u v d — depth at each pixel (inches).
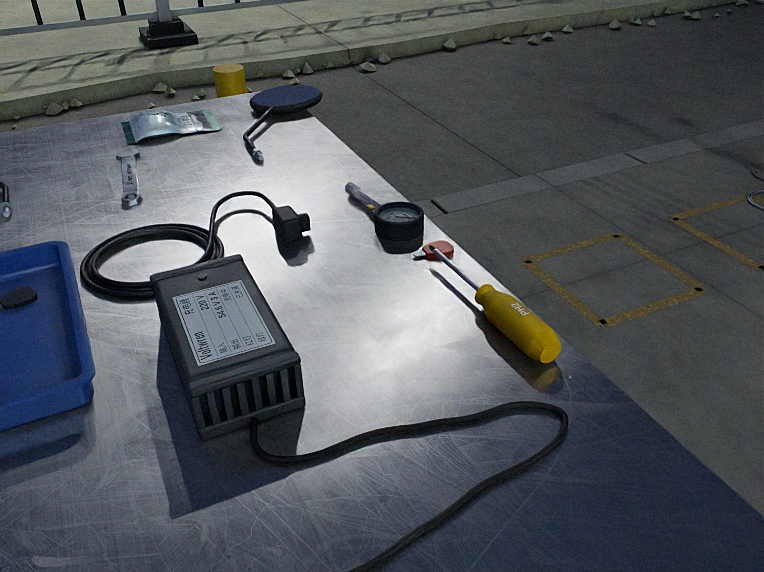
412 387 22.10
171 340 21.31
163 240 30.40
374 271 27.91
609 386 21.95
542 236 97.33
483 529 17.61
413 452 19.81
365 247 29.51
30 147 39.74
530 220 101.31
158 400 21.86
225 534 17.65
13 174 36.63
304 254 29.14
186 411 21.42
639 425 20.51
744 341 76.92
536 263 91.42
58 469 19.59
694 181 110.93
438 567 16.74
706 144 123.32
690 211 102.48
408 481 18.94
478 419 20.76
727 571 16.50
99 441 20.45
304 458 19.49
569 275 88.83
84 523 18.04
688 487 18.58
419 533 17.38
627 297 84.47
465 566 16.75
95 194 34.40
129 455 19.96
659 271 89.16
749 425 66.32
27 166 37.48
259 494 18.69
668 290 85.53
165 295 23.15
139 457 19.89
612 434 20.23
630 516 17.84
